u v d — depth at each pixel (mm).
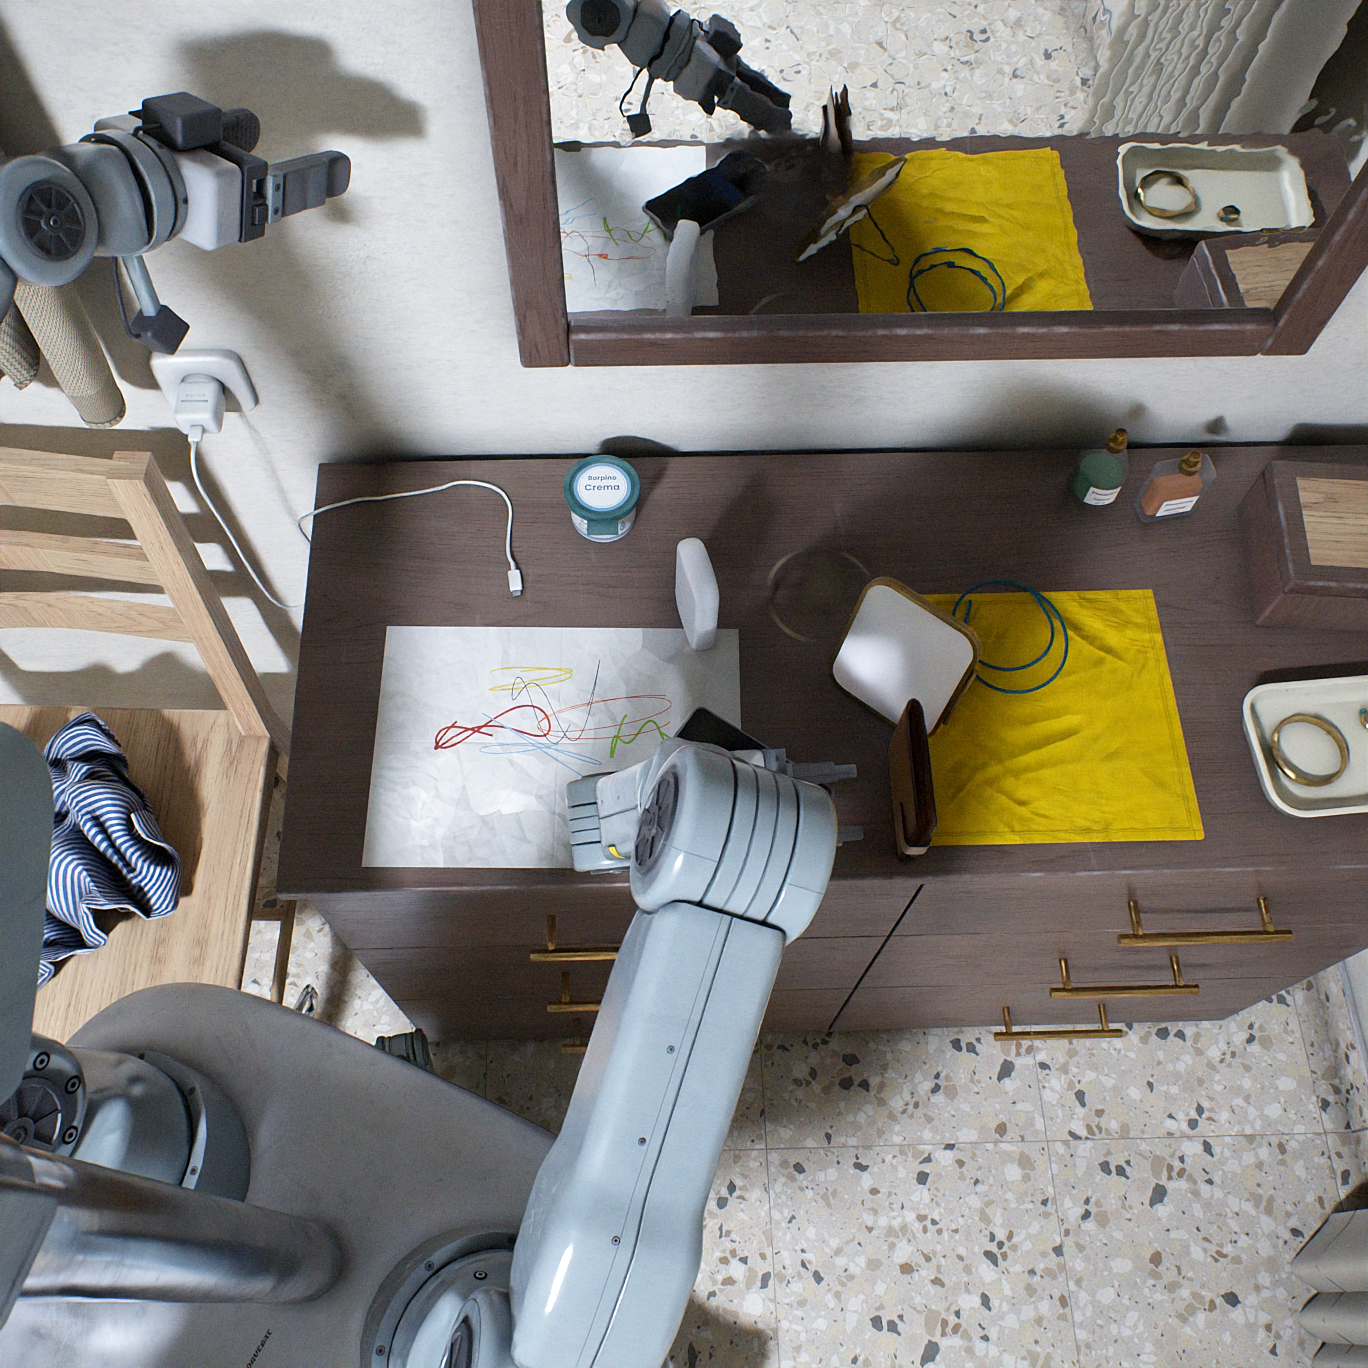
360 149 1007
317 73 944
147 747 1646
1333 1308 1704
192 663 1787
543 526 1319
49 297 1014
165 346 836
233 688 1553
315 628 1267
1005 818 1190
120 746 1588
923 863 1172
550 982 1552
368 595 1283
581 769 1207
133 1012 975
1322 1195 1862
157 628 1462
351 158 1015
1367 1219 1715
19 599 1451
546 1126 1891
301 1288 819
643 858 716
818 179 1023
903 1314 1791
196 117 787
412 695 1238
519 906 1256
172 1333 877
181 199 785
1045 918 1351
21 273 703
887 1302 1797
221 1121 906
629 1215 673
